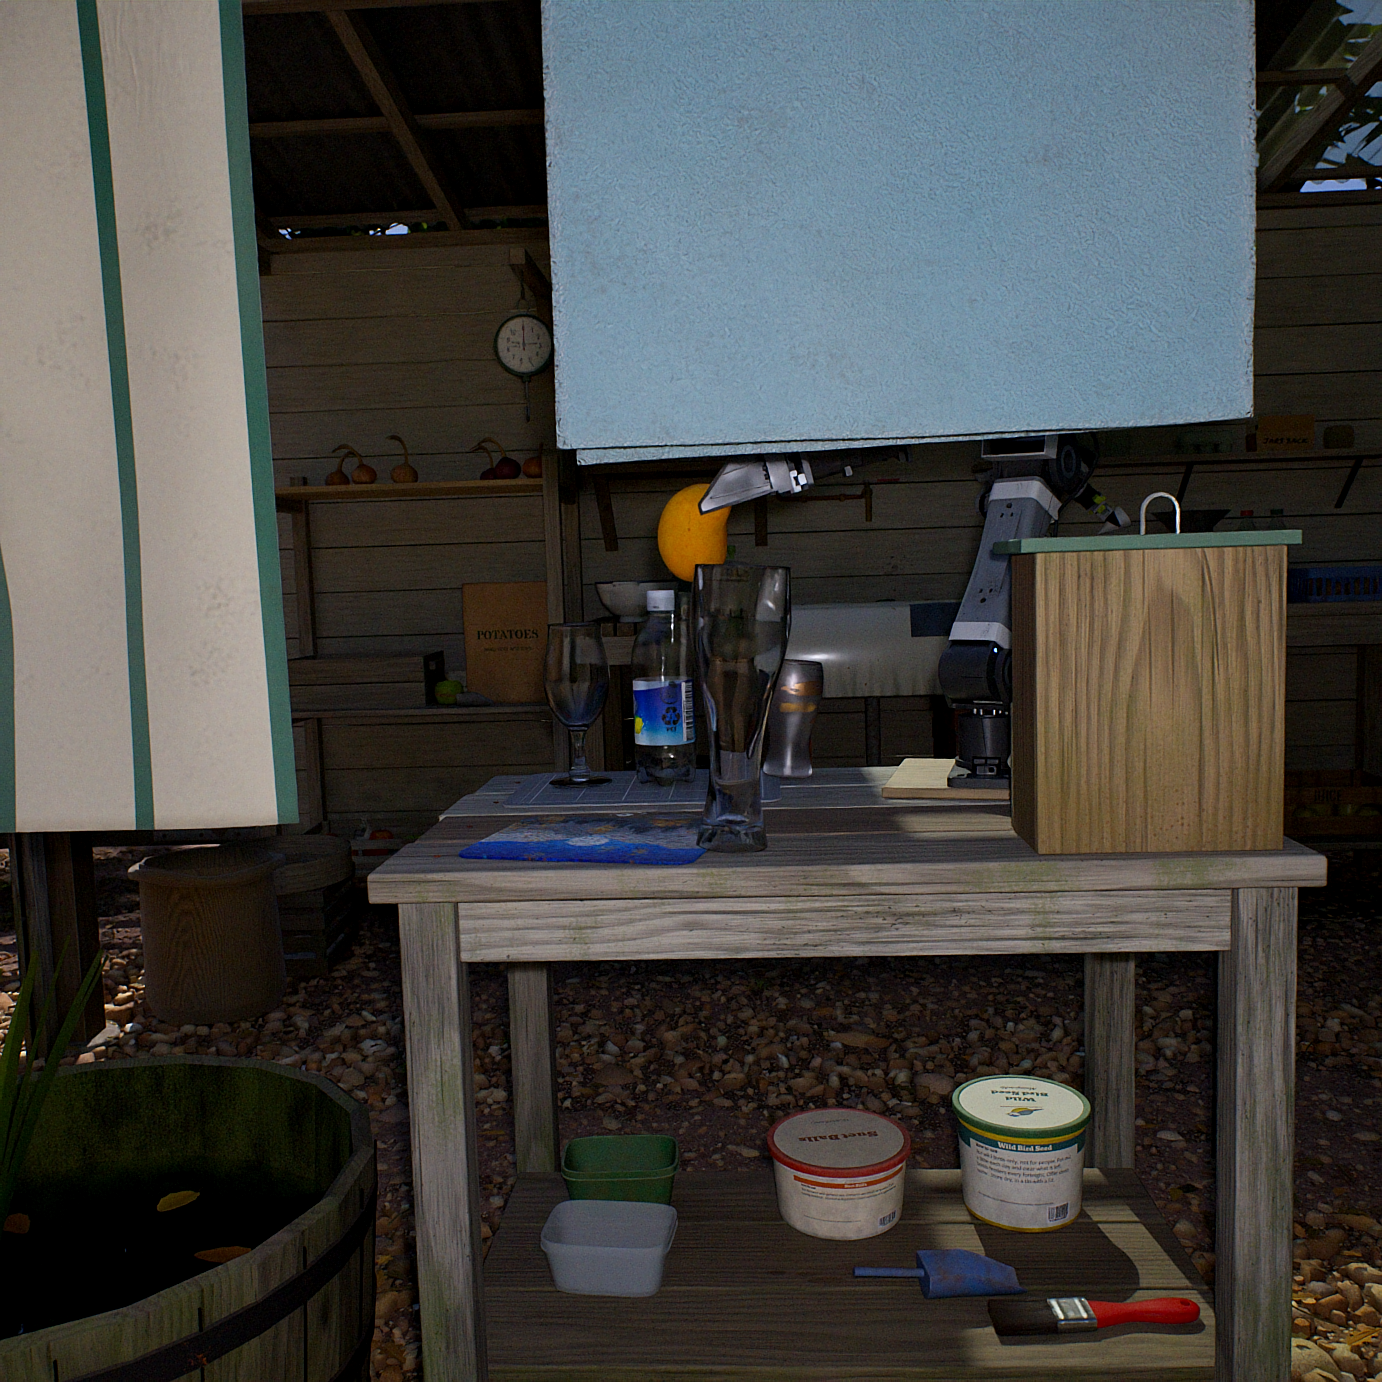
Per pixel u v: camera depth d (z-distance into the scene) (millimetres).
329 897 3262
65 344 854
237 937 2886
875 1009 2877
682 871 1044
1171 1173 2060
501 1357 1180
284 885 3174
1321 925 3403
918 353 793
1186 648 1029
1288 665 4014
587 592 4102
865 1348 1176
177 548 852
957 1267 1281
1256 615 1024
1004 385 789
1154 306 786
